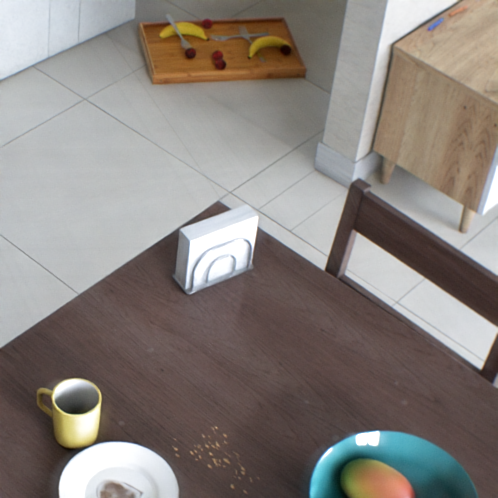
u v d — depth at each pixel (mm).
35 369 2226
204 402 2185
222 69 4044
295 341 2284
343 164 3678
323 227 3604
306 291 2369
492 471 2096
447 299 3424
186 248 2292
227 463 2098
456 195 3505
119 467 2079
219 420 2159
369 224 2377
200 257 2309
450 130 3396
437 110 3392
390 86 3473
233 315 2324
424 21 3464
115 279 2378
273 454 2113
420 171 3560
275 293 2364
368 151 3676
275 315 2326
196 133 3874
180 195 3680
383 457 2059
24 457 2098
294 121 3928
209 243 2299
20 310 3360
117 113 3931
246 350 2267
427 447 2030
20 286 3419
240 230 2320
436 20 3462
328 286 2380
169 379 2218
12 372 2220
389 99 3502
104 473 2070
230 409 2175
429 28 3419
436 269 2301
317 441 2133
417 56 3339
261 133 3883
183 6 4347
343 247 2451
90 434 2087
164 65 4065
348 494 2001
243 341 2281
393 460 2059
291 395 2199
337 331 2303
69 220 3597
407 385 2220
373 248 3551
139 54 4147
